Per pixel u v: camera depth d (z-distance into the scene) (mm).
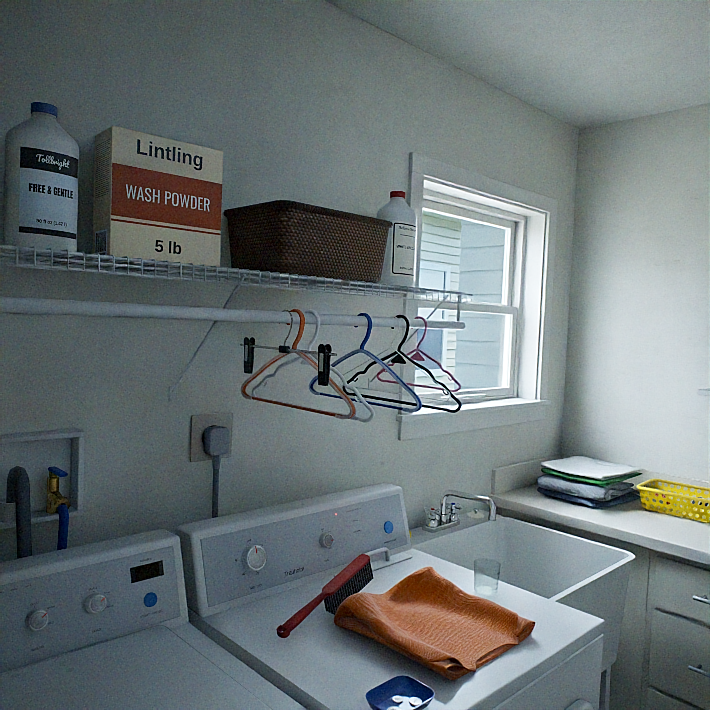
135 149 1253
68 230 1163
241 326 1639
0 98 1226
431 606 1410
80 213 1343
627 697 2134
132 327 1437
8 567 1153
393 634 1227
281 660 1193
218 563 1401
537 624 1382
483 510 2457
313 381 1703
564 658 1292
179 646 1182
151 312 1162
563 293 2783
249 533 1470
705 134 2421
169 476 1523
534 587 2228
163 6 1441
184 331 1527
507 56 2073
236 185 1602
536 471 2680
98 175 1280
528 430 2651
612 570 1858
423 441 2178
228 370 1620
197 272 1368
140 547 1295
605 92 2348
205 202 1358
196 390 1560
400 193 1804
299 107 1724
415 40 1985
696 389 2446
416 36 1957
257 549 1449
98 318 1383
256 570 1439
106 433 1411
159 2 1434
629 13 1764
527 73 2204
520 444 2614
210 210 1367
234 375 1633
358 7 1792
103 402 1402
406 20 1857
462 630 1315
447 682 1142
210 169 1361
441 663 1144
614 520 2199
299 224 1407
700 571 1948
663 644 2027
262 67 1634
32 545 1317
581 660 1347
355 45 1851
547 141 2614
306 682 1123
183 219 1328
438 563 1716
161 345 1488
